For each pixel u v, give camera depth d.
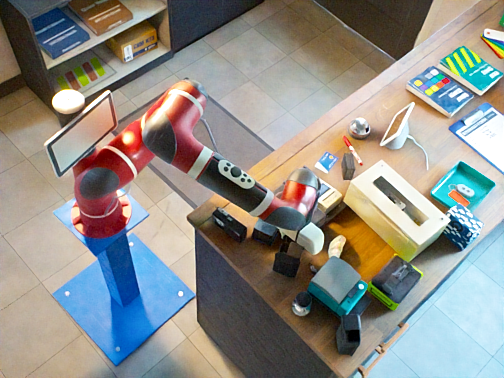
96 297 2.710
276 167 2.077
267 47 3.720
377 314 1.799
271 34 3.787
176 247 2.893
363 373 2.060
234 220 1.856
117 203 2.031
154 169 3.136
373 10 3.634
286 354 1.968
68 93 1.607
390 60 3.734
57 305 2.690
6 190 3.002
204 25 3.619
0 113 3.267
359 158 2.113
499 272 2.955
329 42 3.786
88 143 1.738
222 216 1.862
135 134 1.822
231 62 3.624
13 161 3.101
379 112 2.256
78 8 3.145
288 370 2.051
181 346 2.626
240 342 2.324
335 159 2.115
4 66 3.203
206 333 2.666
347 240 1.934
